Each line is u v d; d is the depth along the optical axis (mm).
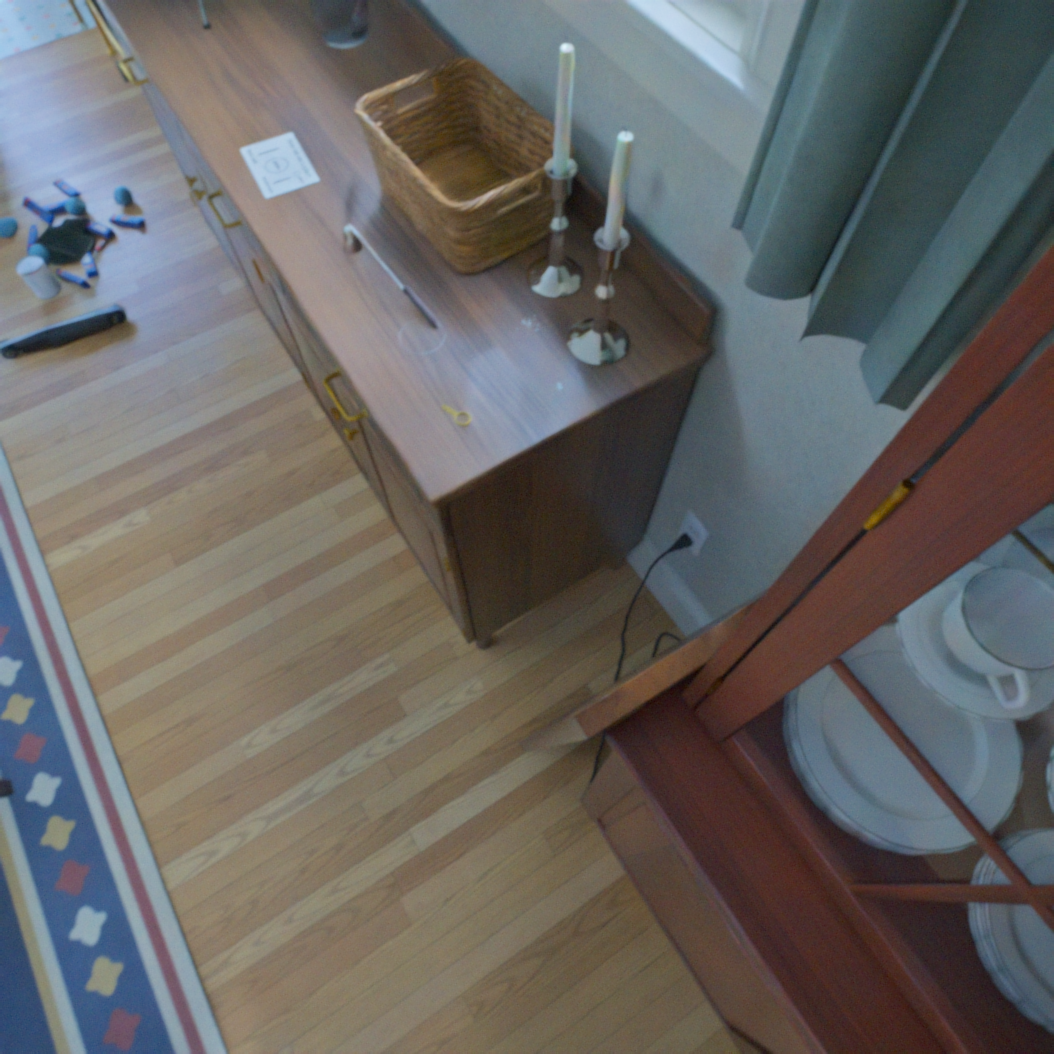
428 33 1365
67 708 1739
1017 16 494
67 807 1639
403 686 1773
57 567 1912
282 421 2124
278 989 1487
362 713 1743
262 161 1291
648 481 1459
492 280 1165
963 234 594
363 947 1522
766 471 1191
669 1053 1441
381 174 1206
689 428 1338
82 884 1568
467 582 1338
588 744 1713
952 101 552
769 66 779
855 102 615
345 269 1174
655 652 1814
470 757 1698
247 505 1998
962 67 529
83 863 1587
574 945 1526
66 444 2086
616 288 1158
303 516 1983
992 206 558
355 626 1842
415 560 1925
